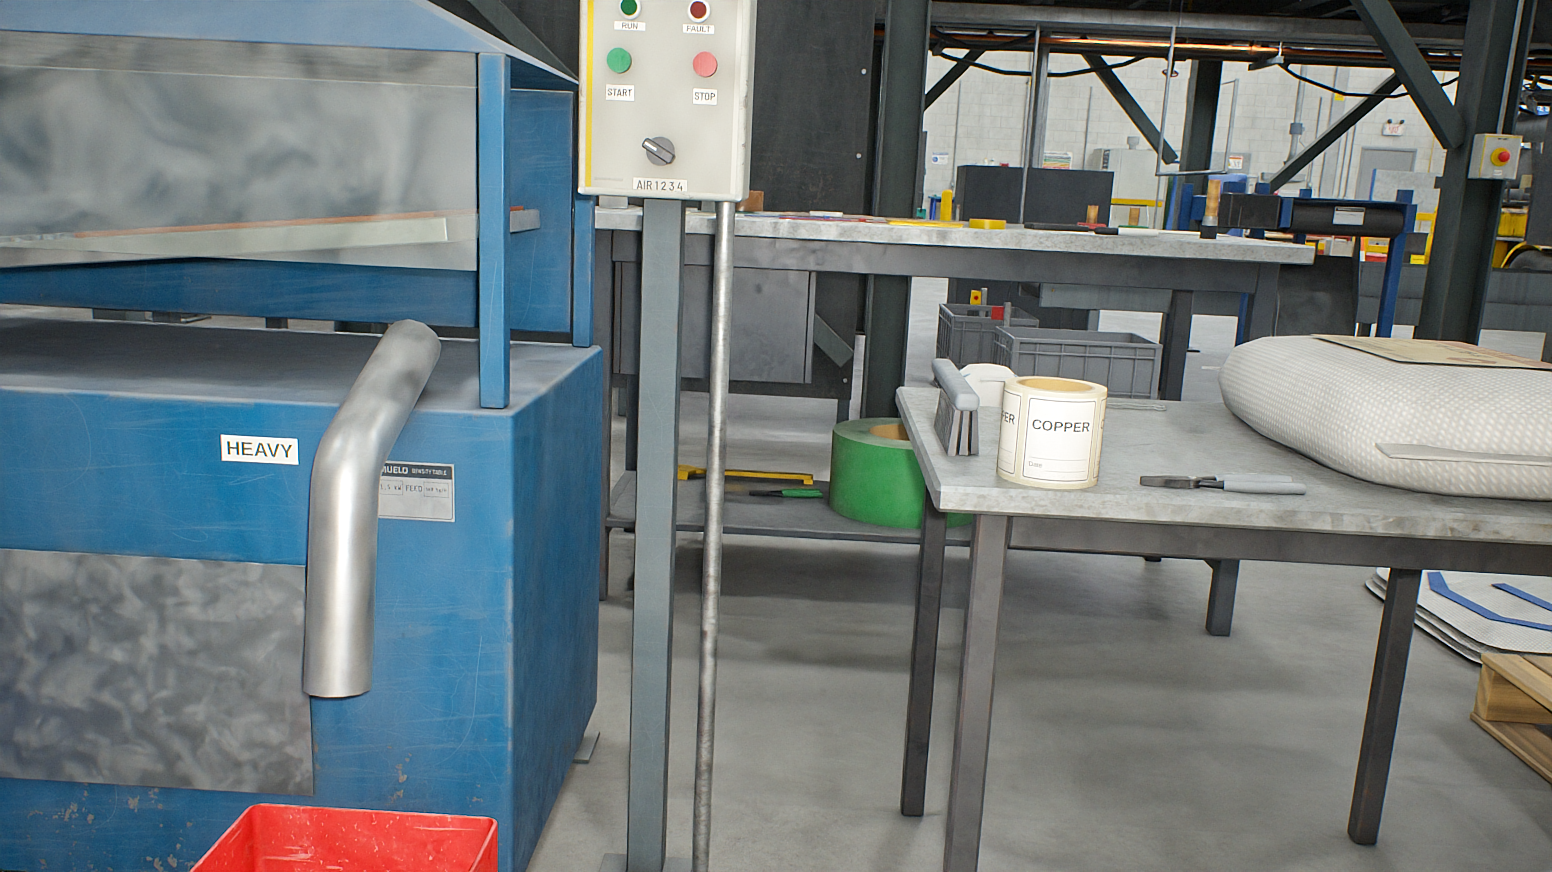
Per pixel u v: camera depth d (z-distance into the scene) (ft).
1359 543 4.081
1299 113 69.489
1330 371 4.479
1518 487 4.017
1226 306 17.757
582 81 4.550
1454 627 8.975
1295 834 6.177
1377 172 56.895
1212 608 8.970
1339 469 4.342
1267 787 6.664
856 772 6.607
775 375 8.778
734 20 4.482
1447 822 6.375
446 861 4.653
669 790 6.314
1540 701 6.987
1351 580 10.488
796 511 9.407
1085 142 71.794
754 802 6.234
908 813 6.156
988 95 71.498
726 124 4.562
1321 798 6.569
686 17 4.486
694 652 8.177
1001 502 3.958
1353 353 4.675
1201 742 7.183
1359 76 70.565
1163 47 23.236
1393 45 14.420
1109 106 71.395
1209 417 5.486
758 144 15.328
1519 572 4.083
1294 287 17.130
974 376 5.551
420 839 4.637
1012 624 9.007
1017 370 15.586
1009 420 4.062
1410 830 6.274
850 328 15.780
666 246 4.878
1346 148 71.437
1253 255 8.223
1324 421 4.350
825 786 6.436
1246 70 70.709
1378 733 5.978
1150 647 8.677
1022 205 20.818
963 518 9.228
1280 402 4.709
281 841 4.659
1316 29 19.777
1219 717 7.546
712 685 5.222
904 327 15.372
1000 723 7.308
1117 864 5.817
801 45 15.058
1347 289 17.119
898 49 14.728
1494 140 14.247
